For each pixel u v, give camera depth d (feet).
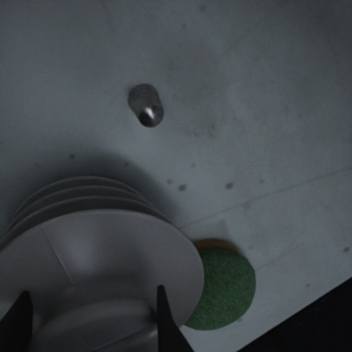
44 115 0.908
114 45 0.849
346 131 1.070
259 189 1.129
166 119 0.963
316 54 0.936
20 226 0.871
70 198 0.920
